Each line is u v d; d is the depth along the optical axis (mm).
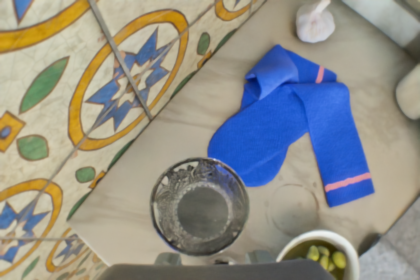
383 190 370
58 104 218
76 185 328
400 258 326
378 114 398
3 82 155
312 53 421
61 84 207
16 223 256
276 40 426
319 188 371
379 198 367
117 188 371
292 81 394
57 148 252
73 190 329
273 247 353
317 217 362
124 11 214
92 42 207
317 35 393
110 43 226
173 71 357
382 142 387
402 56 425
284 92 392
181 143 386
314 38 397
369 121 395
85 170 326
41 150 232
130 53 259
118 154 377
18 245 281
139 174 376
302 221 361
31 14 143
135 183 373
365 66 418
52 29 165
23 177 229
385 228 356
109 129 316
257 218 362
